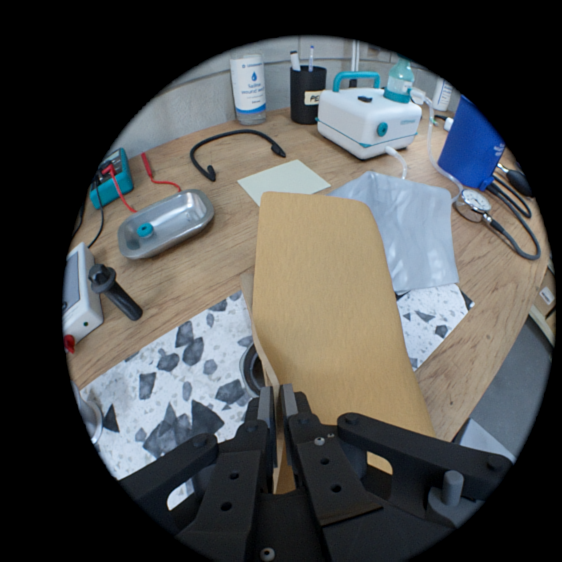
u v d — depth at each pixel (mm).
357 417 80
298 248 167
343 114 362
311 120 473
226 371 196
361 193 223
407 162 413
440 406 189
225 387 189
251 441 72
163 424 171
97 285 165
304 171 368
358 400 149
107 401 174
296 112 464
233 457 57
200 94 431
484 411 1032
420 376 203
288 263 164
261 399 106
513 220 347
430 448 61
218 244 276
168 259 261
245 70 375
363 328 163
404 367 158
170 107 410
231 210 311
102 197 304
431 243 258
